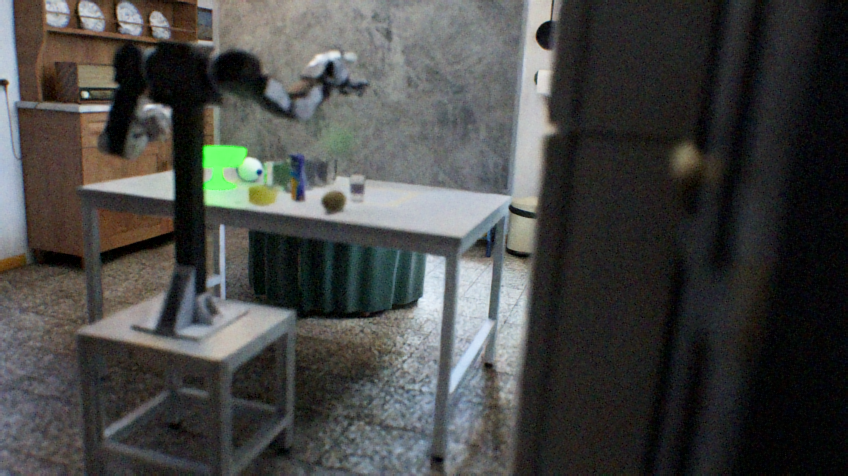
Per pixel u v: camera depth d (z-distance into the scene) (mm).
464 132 2725
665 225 1156
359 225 2022
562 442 1298
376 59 2775
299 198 2303
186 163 1772
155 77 1704
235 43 2958
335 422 2323
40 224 3797
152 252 4286
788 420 400
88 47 4083
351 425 2309
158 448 2096
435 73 2711
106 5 4176
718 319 516
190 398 2171
